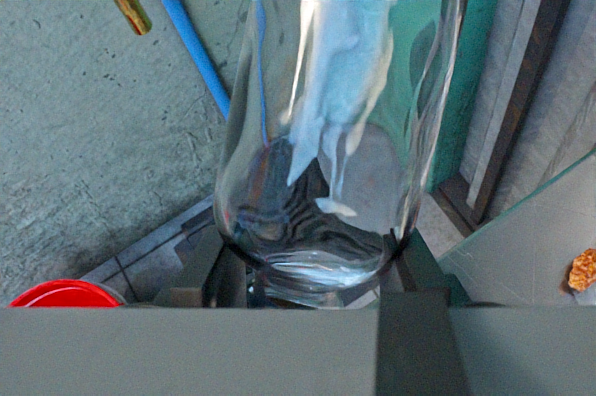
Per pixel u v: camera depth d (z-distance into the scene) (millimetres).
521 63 635
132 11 588
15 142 798
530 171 865
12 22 644
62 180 924
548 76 654
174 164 1067
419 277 95
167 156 1035
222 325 51
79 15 691
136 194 1076
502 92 744
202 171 1140
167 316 53
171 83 887
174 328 51
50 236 1027
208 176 1167
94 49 748
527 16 596
